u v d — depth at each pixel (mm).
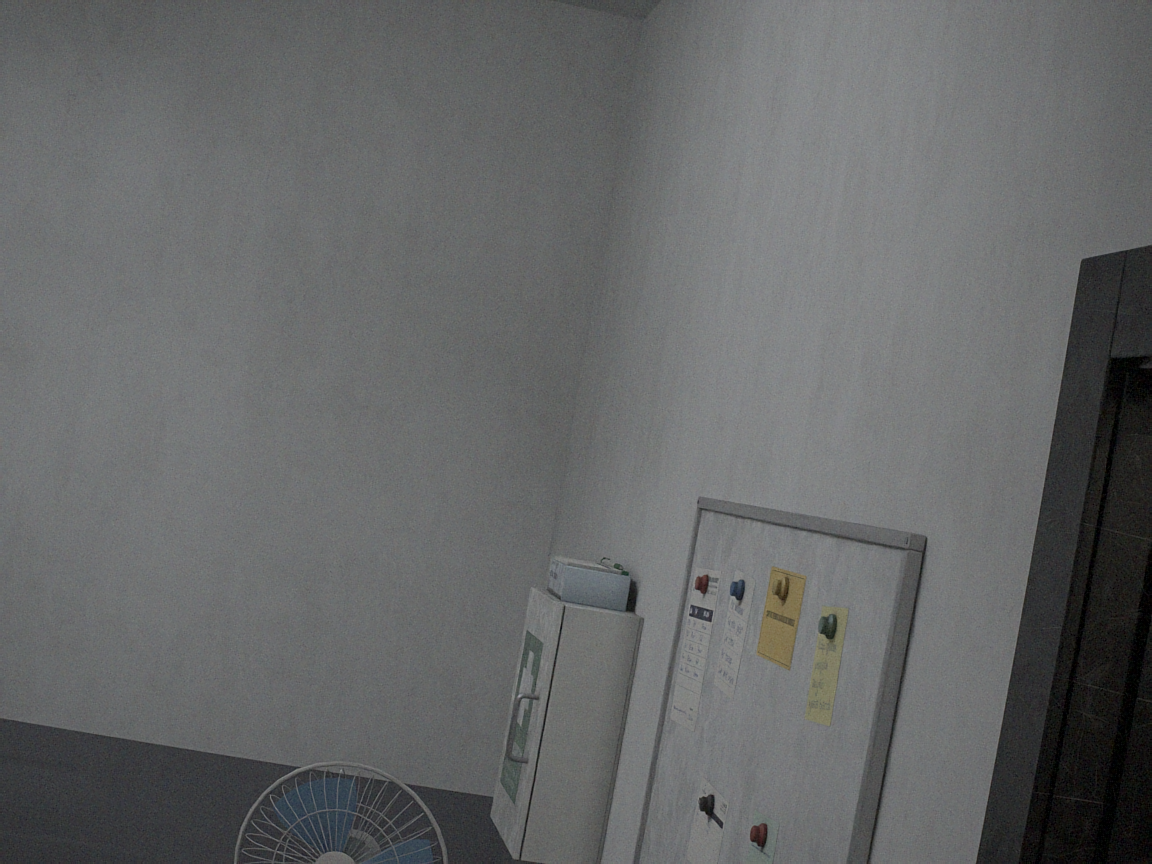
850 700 1833
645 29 3946
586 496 3638
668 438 2974
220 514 3873
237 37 3870
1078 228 1512
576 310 3982
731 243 2775
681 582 2705
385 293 3921
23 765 3816
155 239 3849
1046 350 1535
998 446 1604
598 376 3750
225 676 3877
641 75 3889
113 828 3845
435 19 3931
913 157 1979
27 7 3804
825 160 2330
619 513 3270
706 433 2717
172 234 3854
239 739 3883
